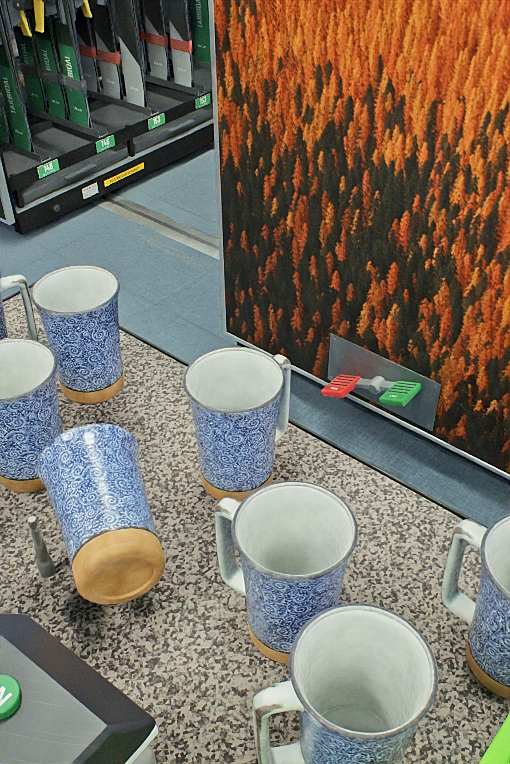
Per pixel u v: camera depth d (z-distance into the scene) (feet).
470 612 1.883
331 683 1.666
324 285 5.969
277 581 1.627
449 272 5.158
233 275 6.607
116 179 9.649
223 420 2.013
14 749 1.139
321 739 1.448
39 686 1.214
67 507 1.891
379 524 2.202
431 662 1.456
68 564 2.108
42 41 9.055
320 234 5.727
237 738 1.748
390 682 1.619
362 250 5.546
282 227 5.943
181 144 10.286
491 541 1.692
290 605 1.691
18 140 8.888
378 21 4.574
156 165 10.089
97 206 9.664
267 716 1.443
